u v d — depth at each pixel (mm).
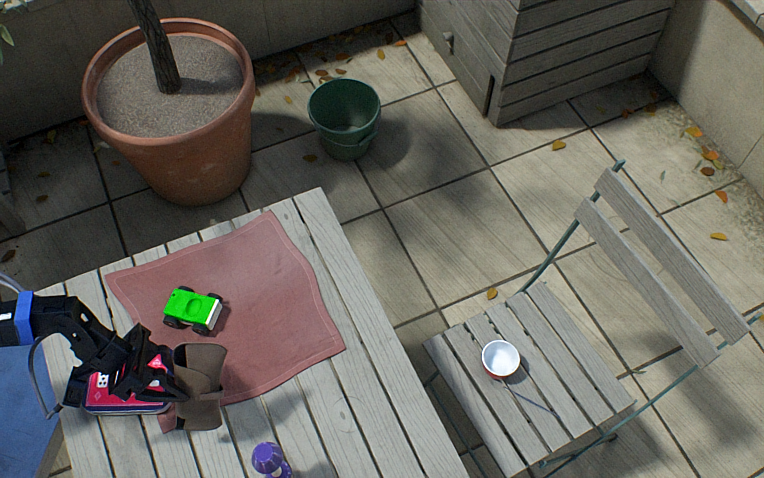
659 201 2246
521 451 1380
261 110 2460
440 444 1134
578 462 1818
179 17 2294
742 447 1830
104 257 2150
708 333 2007
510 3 1978
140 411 1145
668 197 2254
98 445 1135
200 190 2136
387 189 2278
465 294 2075
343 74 2549
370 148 2368
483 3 2131
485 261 2134
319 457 1124
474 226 2201
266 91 2507
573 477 1798
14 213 2130
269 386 1181
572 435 1396
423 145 2373
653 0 2186
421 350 1982
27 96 2276
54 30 2122
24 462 1193
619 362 1963
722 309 1168
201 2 2283
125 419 1158
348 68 2565
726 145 2317
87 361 968
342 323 1246
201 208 2243
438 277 2105
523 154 2353
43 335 919
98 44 2239
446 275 2109
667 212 2226
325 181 2297
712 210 2227
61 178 2309
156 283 1289
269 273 1298
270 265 1306
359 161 2339
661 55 2454
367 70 2559
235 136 2008
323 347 1220
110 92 1986
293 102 2479
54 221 2222
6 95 2232
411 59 2588
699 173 2304
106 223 2215
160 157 1892
